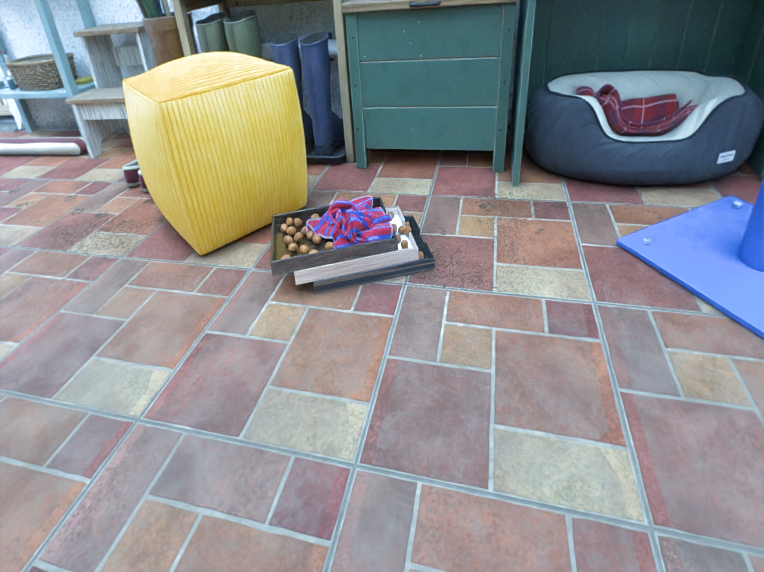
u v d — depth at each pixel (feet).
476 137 4.930
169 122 3.469
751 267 3.244
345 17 4.711
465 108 4.823
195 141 3.586
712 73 5.084
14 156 7.015
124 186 5.624
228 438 2.519
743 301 2.969
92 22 6.838
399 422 2.498
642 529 1.962
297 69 5.426
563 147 4.518
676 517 1.985
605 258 3.562
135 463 2.433
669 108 4.801
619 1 5.015
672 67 5.160
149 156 3.750
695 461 2.181
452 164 5.306
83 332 3.371
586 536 1.954
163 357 3.078
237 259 4.011
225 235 4.076
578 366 2.710
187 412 2.681
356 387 2.723
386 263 3.524
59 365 3.105
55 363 3.125
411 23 4.588
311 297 3.474
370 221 3.653
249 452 2.427
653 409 2.431
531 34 4.037
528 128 4.894
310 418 2.570
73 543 2.118
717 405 2.423
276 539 2.053
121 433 2.600
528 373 2.699
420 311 3.234
